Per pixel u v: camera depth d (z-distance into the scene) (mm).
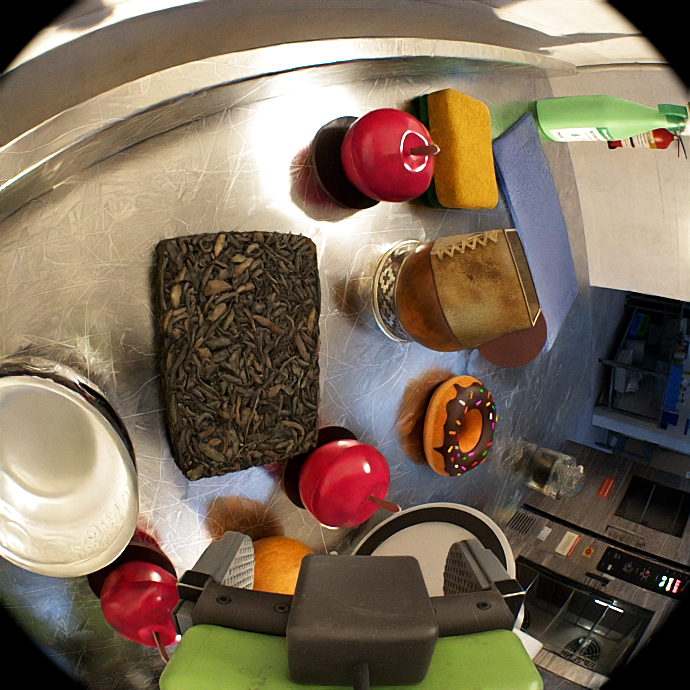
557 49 466
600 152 1775
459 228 359
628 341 3479
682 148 1271
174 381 205
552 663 1216
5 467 159
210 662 65
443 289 257
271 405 244
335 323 292
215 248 206
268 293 230
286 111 236
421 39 218
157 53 180
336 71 206
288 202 252
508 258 234
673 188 1468
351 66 203
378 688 62
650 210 1687
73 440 190
